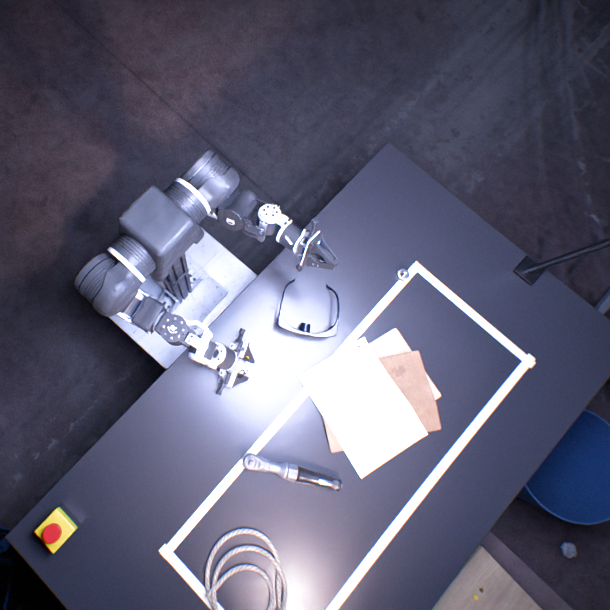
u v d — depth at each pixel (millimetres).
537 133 2402
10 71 2413
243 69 2446
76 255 2222
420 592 1241
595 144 2395
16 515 1986
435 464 1306
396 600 1236
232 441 1305
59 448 2043
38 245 2228
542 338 1384
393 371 1345
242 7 2521
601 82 2467
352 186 1471
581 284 2245
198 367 1345
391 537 1265
